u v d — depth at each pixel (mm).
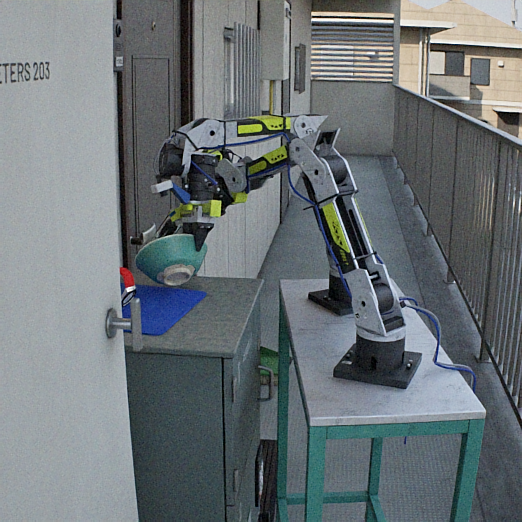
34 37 643
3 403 612
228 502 1322
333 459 2630
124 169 1794
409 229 6295
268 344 3730
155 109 2192
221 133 1445
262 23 4361
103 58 845
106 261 898
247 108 3678
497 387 3209
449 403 1200
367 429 1168
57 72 707
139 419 1293
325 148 1384
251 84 3777
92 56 806
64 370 762
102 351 891
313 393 1243
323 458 1177
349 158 10826
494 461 2583
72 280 782
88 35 787
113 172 911
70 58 739
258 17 4408
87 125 806
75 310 793
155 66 2161
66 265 762
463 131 4393
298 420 2931
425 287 4680
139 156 2045
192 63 2524
